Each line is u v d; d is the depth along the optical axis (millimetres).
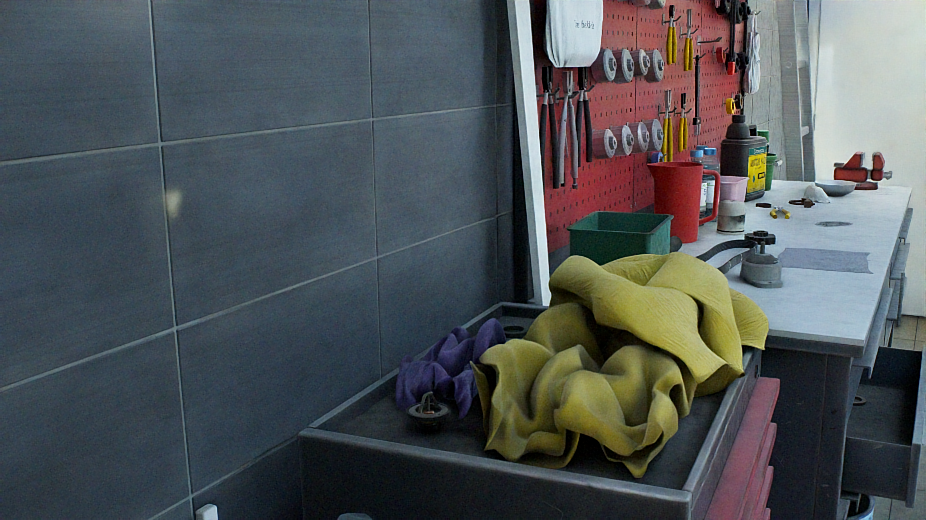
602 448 1021
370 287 1382
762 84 4048
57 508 906
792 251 2263
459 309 1646
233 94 1082
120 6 922
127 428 980
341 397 1339
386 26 1357
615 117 2249
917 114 4800
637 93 2388
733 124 3018
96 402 940
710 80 3090
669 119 2579
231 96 1079
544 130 1789
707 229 2573
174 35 991
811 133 3913
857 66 4892
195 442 1076
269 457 1202
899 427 1960
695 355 1123
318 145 1237
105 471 958
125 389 974
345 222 1309
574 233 1778
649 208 2645
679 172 2330
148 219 982
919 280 4956
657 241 1793
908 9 4720
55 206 875
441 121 1528
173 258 1020
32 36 835
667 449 1082
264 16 1117
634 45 2333
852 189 3127
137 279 976
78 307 910
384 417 1193
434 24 1480
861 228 2560
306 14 1189
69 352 905
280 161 1170
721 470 1136
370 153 1350
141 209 972
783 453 1675
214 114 1057
